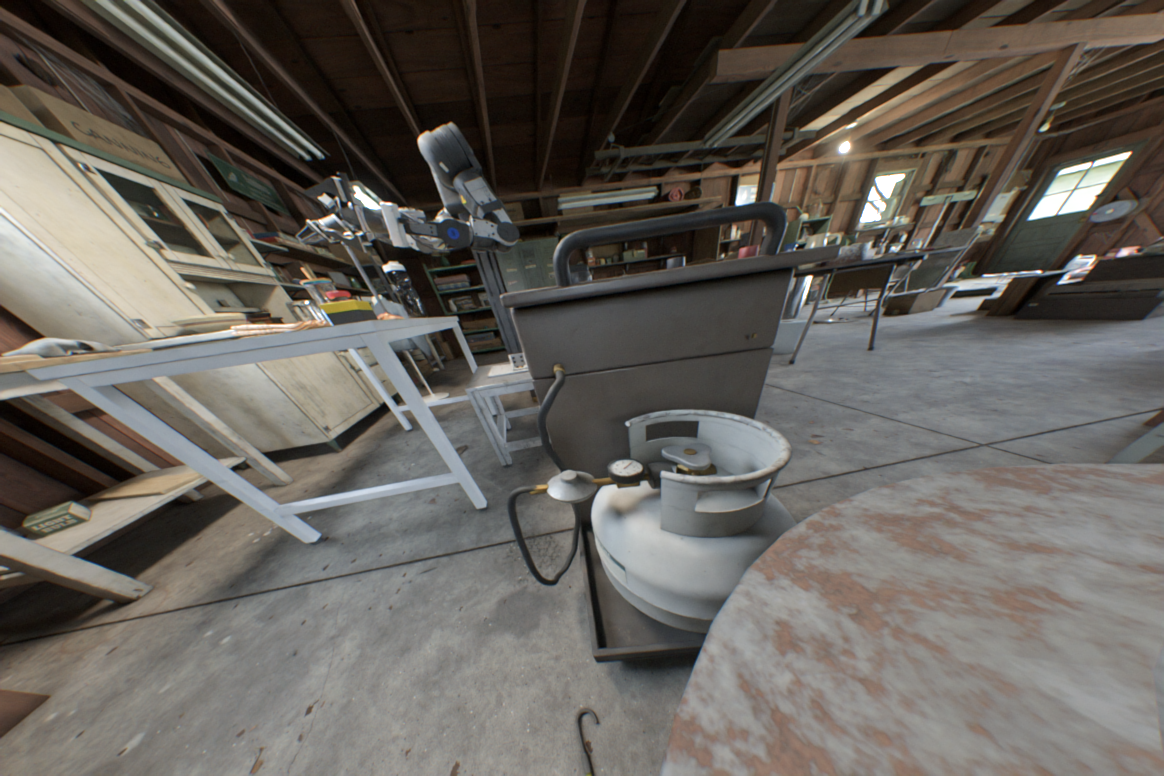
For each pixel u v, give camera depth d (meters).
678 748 0.066
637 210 3.660
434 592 0.653
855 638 0.077
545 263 3.929
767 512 0.358
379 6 1.927
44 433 0.989
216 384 1.214
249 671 0.547
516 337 1.008
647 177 3.928
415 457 1.346
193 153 1.896
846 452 0.930
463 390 2.500
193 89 1.712
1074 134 4.289
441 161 0.601
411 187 3.524
